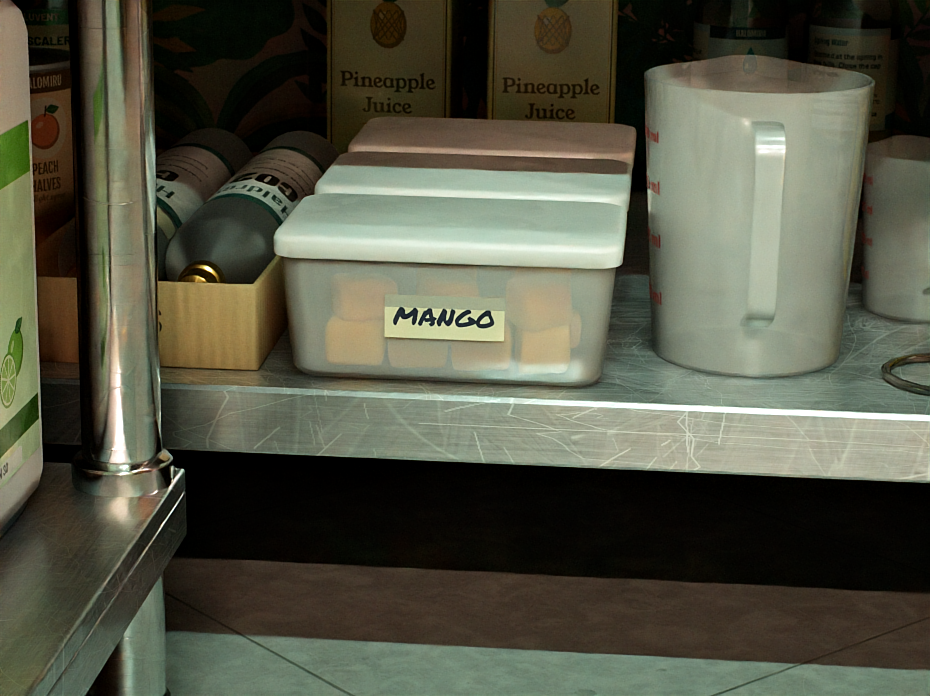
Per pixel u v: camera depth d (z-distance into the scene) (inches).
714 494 60.54
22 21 37.65
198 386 43.50
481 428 43.12
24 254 38.07
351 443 43.46
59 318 44.57
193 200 51.16
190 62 65.88
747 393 43.50
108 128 38.87
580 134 54.73
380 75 60.09
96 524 39.06
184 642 49.98
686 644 50.34
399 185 48.00
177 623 51.05
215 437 43.69
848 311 50.02
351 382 43.79
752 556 55.92
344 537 56.77
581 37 59.17
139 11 38.61
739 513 59.06
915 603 53.01
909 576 54.74
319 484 60.81
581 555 55.79
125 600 37.76
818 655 49.86
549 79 59.48
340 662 49.04
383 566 54.81
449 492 60.34
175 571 54.25
